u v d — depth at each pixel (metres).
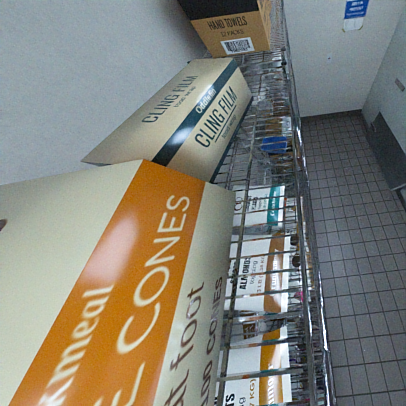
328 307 1.335
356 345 1.200
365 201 1.826
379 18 1.403
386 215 1.718
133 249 0.109
